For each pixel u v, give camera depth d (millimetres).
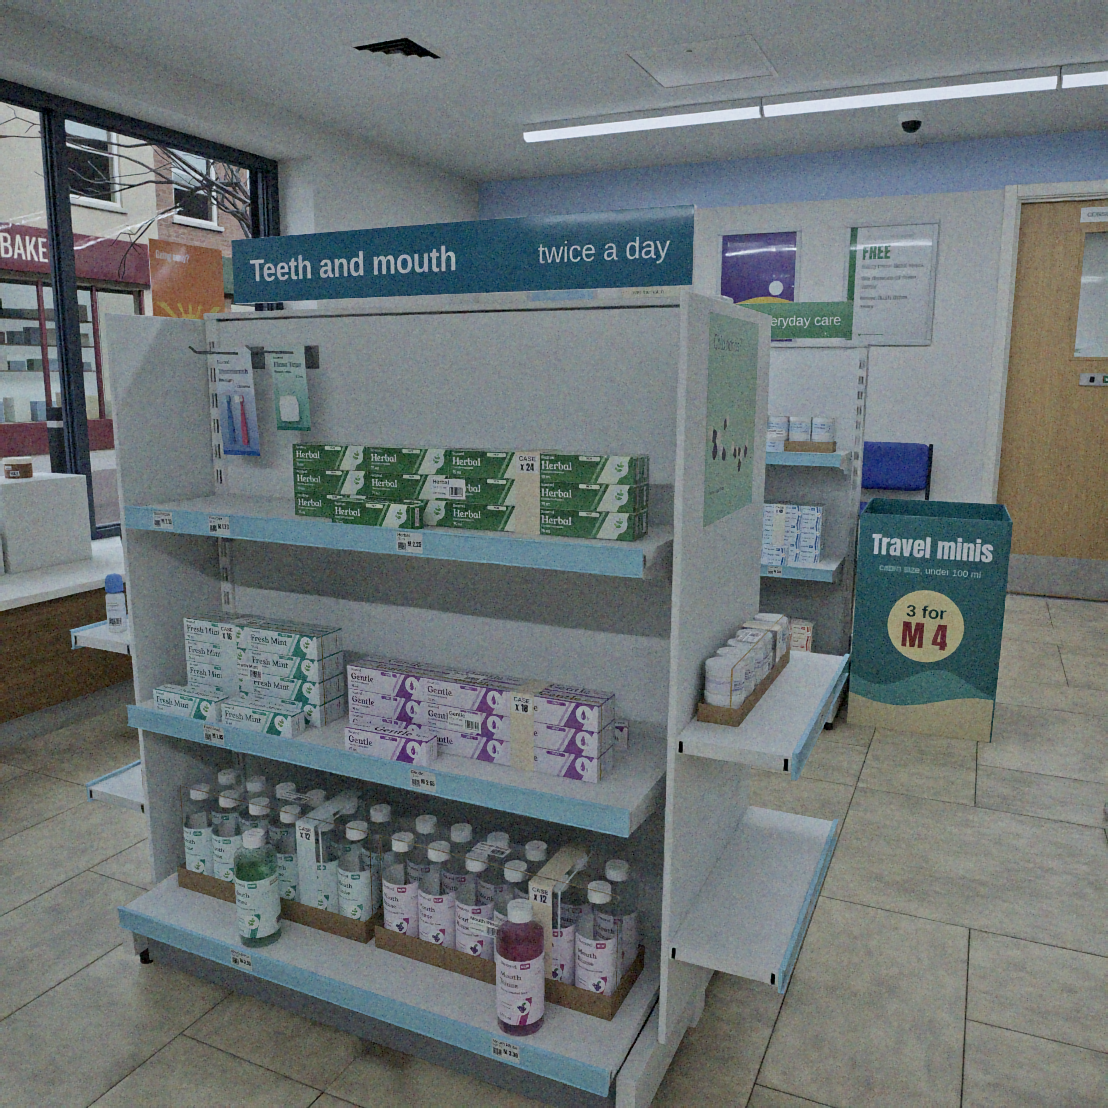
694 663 1341
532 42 3339
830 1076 1484
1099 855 2185
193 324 1775
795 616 3266
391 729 1469
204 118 3757
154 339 1695
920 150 4707
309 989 1504
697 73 3662
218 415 1821
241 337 1776
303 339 1716
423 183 5223
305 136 4312
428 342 1606
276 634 1584
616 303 1440
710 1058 1526
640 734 1559
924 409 4907
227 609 1897
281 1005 1621
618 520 1321
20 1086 1441
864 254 4900
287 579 1827
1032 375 4713
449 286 1589
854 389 3058
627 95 3964
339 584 1774
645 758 1461
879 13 3031
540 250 1508
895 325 4894
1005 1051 1536
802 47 3360
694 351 1217
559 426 1528
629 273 1453
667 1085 1466
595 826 1295
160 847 1805
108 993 1672
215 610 1725
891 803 2464
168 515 1582
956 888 2045
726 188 5144
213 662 1657
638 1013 1415
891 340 4907
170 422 1746
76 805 2418
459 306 1555
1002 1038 1568
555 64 3575
